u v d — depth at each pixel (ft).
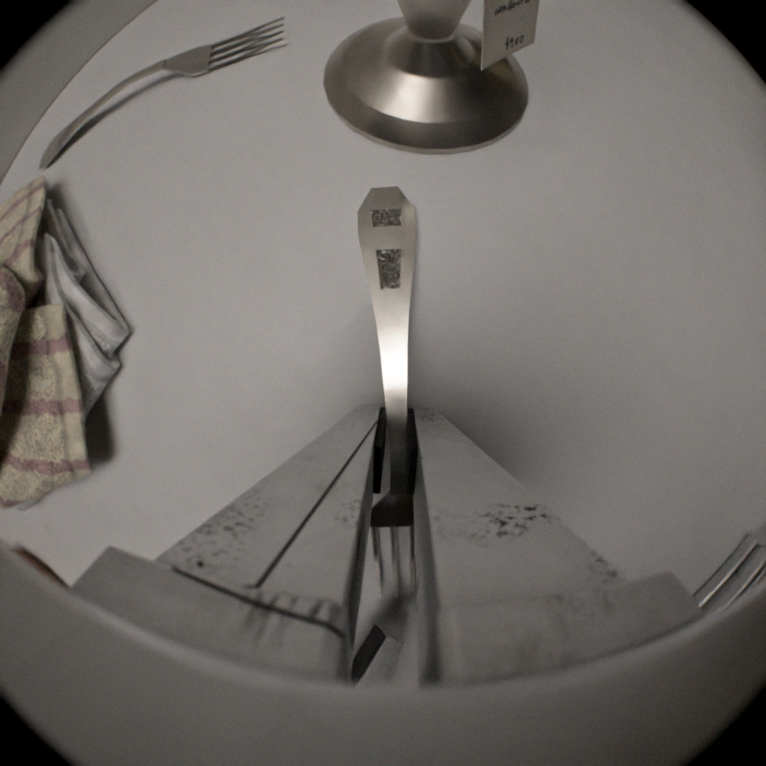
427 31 0.230
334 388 0.412
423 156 0.365
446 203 0.373
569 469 0.408
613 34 0.286
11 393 0.312
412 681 0.484
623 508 0.411
